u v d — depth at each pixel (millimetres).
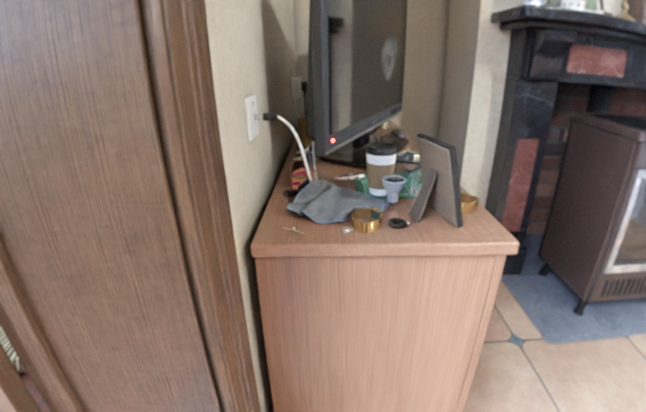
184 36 312
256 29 718
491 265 584
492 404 927
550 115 1233
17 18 253
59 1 250
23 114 289
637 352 1030
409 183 819
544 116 1236
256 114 667
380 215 611
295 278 605
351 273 597
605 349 1067
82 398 458
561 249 1322
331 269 595
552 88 1192
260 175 758
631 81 1150
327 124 764
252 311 666
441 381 706
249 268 645
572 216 1253
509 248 556
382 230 604
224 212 431
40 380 448
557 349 1094
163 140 305
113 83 278
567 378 980
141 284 365
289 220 651
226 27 501
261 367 741
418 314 631
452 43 1483
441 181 601
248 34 645
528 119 1243
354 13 796
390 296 616
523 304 1313
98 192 321
